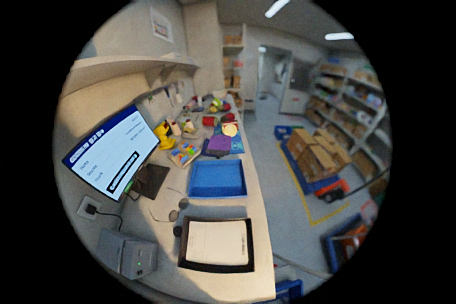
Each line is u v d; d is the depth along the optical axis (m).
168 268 0.155
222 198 0.353
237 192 0.378
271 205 1.021
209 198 0.352
